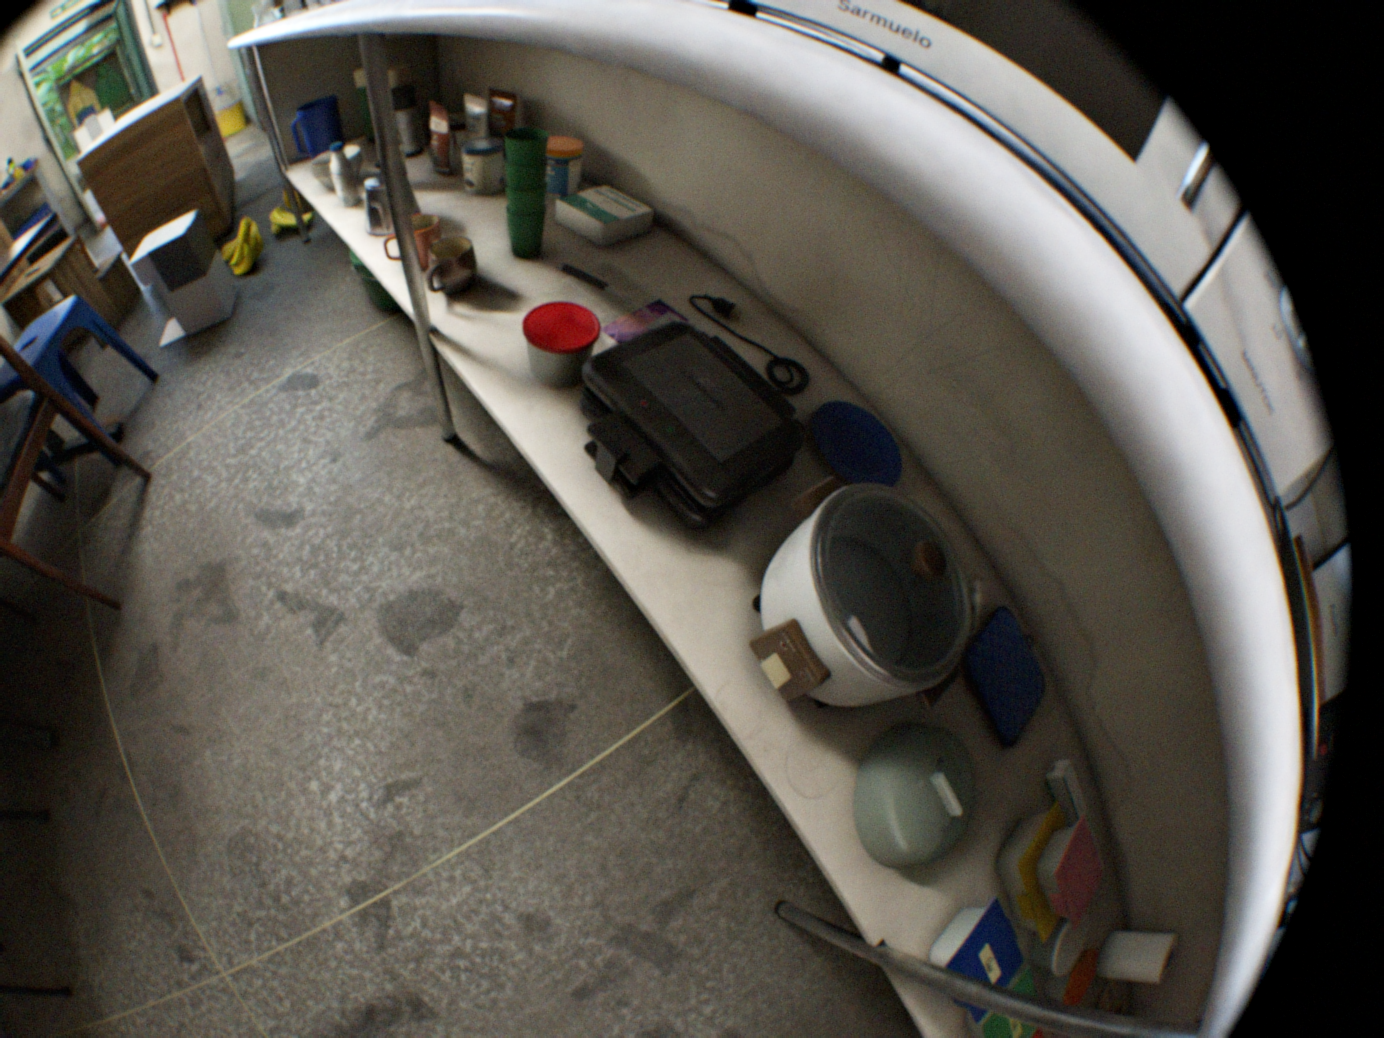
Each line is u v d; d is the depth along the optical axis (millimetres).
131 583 940
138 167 868
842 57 91
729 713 583
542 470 676
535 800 848
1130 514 363
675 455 573
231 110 1840
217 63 1524
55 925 639
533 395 718
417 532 997
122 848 747
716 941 769
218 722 858
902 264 526
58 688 843
